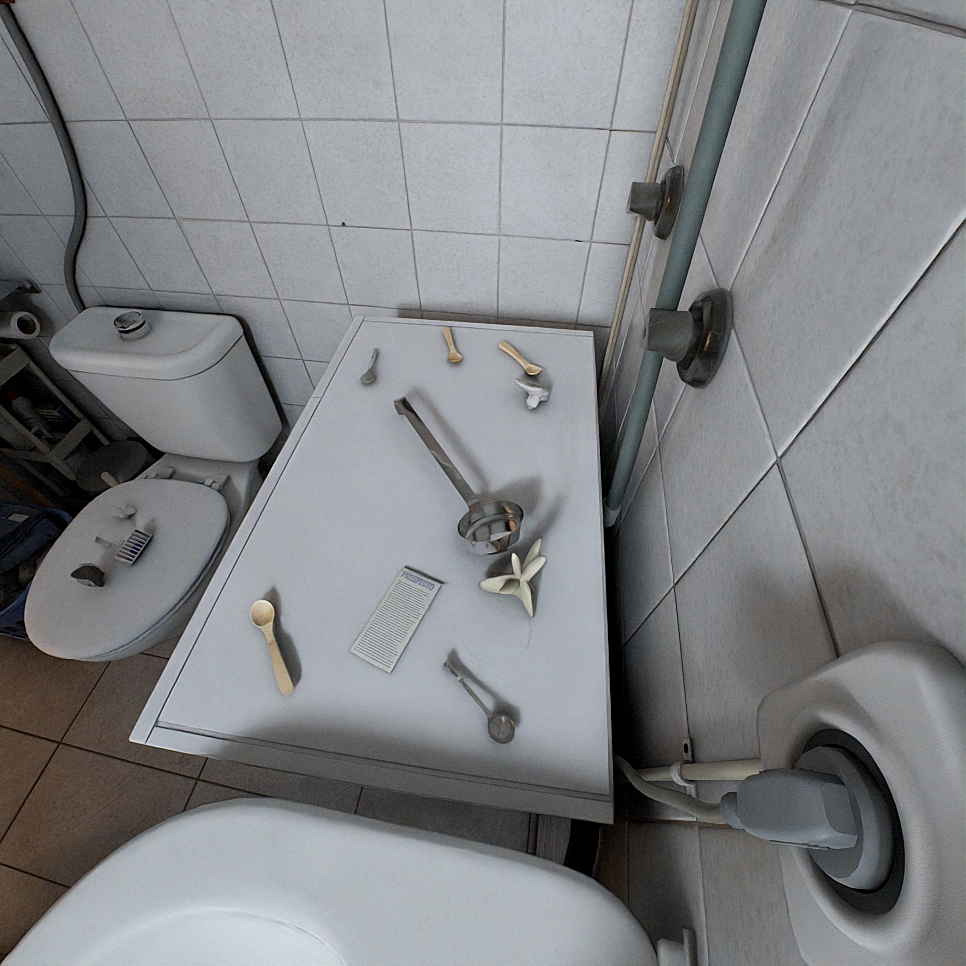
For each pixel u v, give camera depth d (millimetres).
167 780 1012
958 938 88
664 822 292
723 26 366
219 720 335
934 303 133
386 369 601
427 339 644
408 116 607
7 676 1152
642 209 475
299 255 802
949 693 105
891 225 155
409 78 572
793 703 158
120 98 637
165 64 596
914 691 110
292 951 267
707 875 224
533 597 398
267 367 1043
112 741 1061
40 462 1365
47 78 627
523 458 500
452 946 230
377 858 254
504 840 945
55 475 1417
